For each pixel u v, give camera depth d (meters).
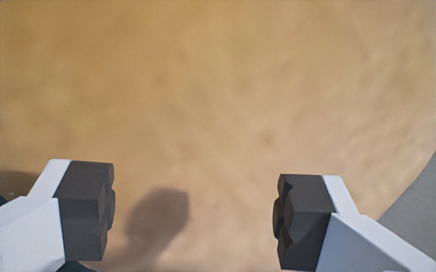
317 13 0.149
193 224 0.158
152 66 0.130
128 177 0.139
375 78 0.173
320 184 0.100
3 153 0.122
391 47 0.170
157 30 0.127
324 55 0.157
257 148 0.159
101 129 0.130
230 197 0.161
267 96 0.152
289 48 0.149
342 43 0.159
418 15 0.171
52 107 0.121
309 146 0.170
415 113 0.191
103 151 0.133
